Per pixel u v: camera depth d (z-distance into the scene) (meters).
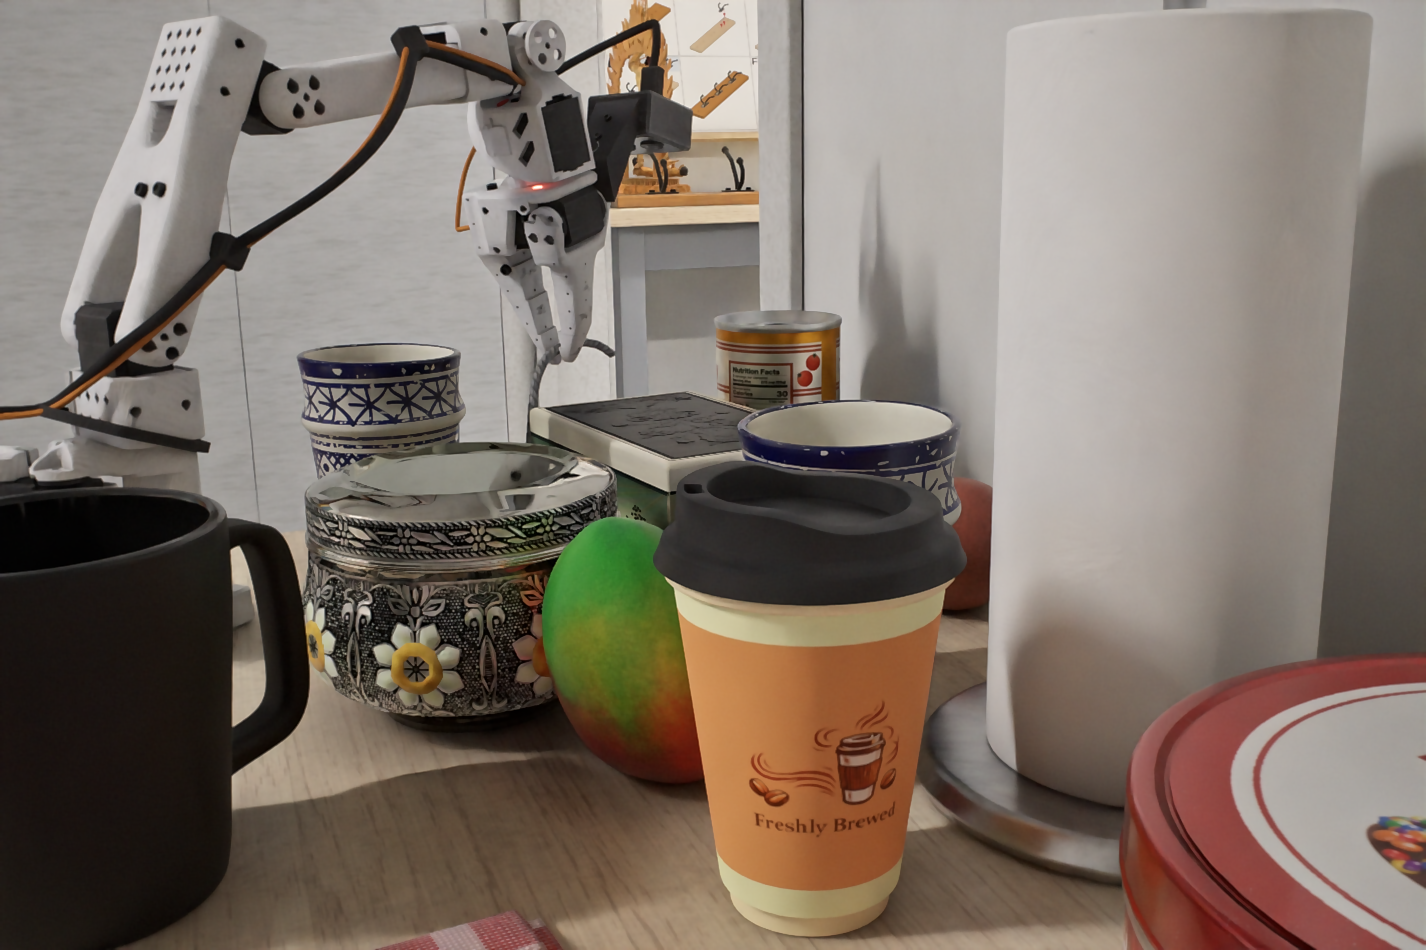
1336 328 0.382
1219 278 0.363
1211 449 0.373
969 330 0.716
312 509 0.478
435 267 1.777
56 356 1.643
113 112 1.609
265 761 0.474
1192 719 0.308
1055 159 0.378
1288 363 0.372
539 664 0.468
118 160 0.568
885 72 0.775
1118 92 0.361
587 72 1.841
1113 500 0.384
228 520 0.416
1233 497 0.377
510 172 0.684
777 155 0.901
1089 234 0.373
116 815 0.351
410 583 0.459
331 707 0.519
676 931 0.366
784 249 0.905
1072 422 0.387
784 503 0.376
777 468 0.385
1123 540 0.385
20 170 1.588
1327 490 0.397
